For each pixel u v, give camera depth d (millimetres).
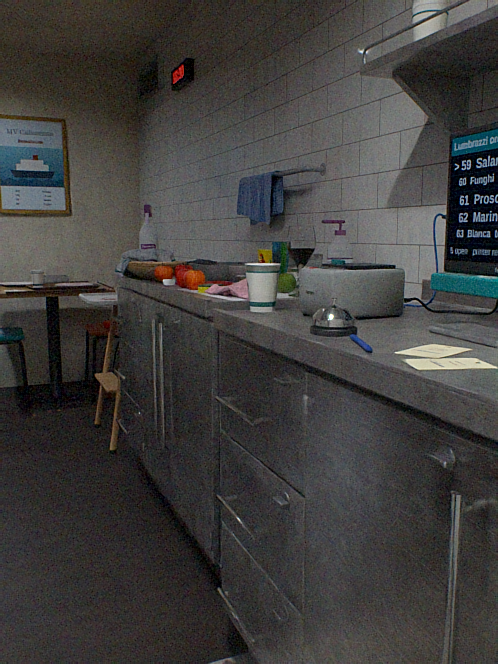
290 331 1134
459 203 1180
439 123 1507
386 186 1850
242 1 2733
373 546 932
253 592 1393
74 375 4695
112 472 2896
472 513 733
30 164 4354
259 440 1309
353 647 1004
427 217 1689
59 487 2724
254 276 1448
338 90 2061
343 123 2045
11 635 1718
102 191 4584
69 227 4530
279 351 1155
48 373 4619
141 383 2530
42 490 2692
